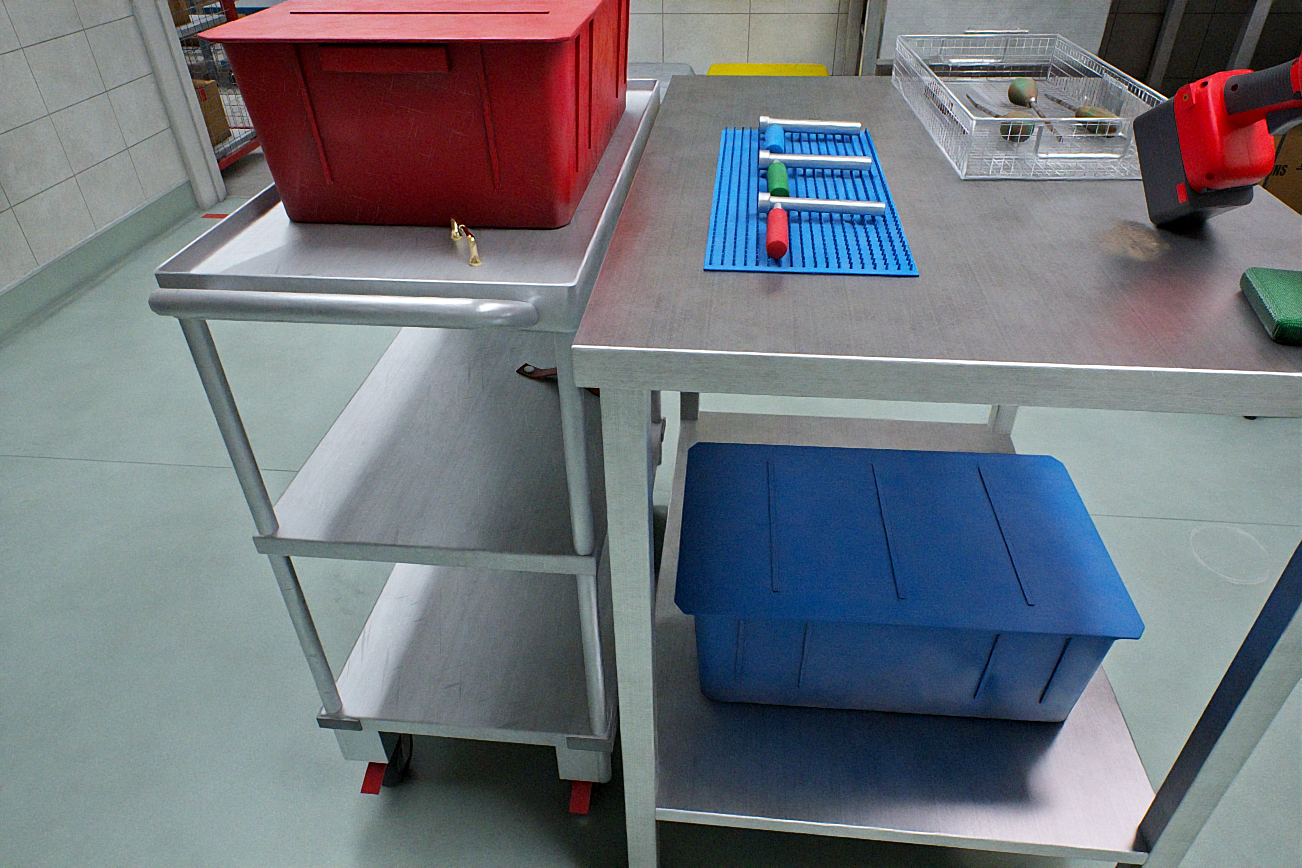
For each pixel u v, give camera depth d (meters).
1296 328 0.668
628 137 1.238
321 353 2.565
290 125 0.908
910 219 0.909
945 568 1.151
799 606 1.100
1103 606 1.090
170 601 1.741
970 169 1.036
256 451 2.161
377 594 1.746
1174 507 1.922
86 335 2.686
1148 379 0.658
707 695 1.223
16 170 2.670
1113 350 0.677
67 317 2.790
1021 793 1.104
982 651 1.103
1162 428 2.171
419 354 1.378
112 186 3.077
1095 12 2.303
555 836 1.319
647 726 0.993
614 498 0.798
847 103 1.292
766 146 1.031
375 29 0.853
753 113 1.256
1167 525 1.873
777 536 1.209
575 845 1.307
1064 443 2.127
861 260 0.810
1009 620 1.074
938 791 1.108
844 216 0.912
